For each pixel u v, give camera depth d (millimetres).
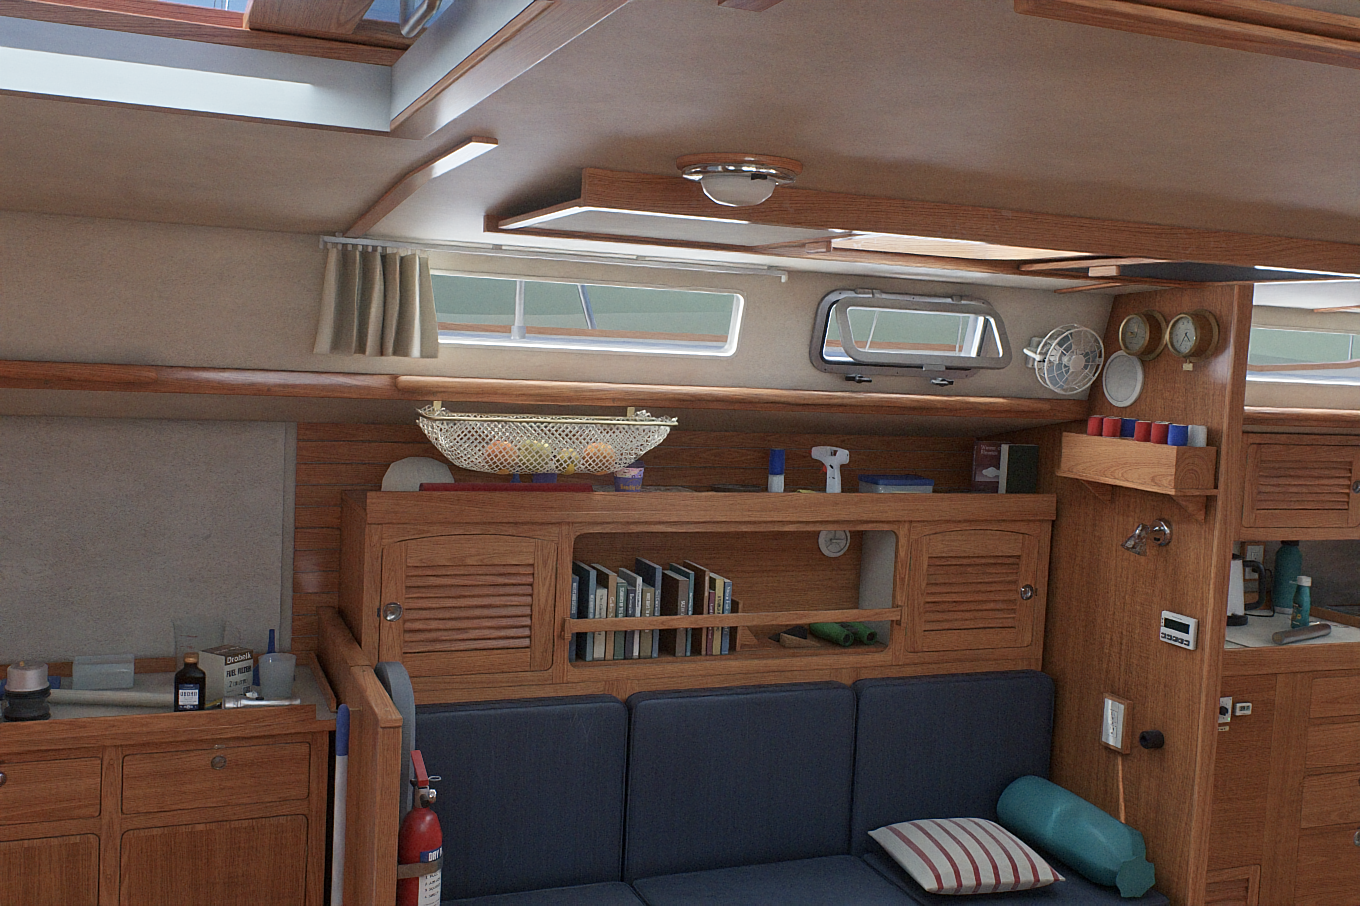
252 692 2951
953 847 3157
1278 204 1847
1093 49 992
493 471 2848
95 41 1372
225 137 1693
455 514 2993
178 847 2788
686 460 3669
